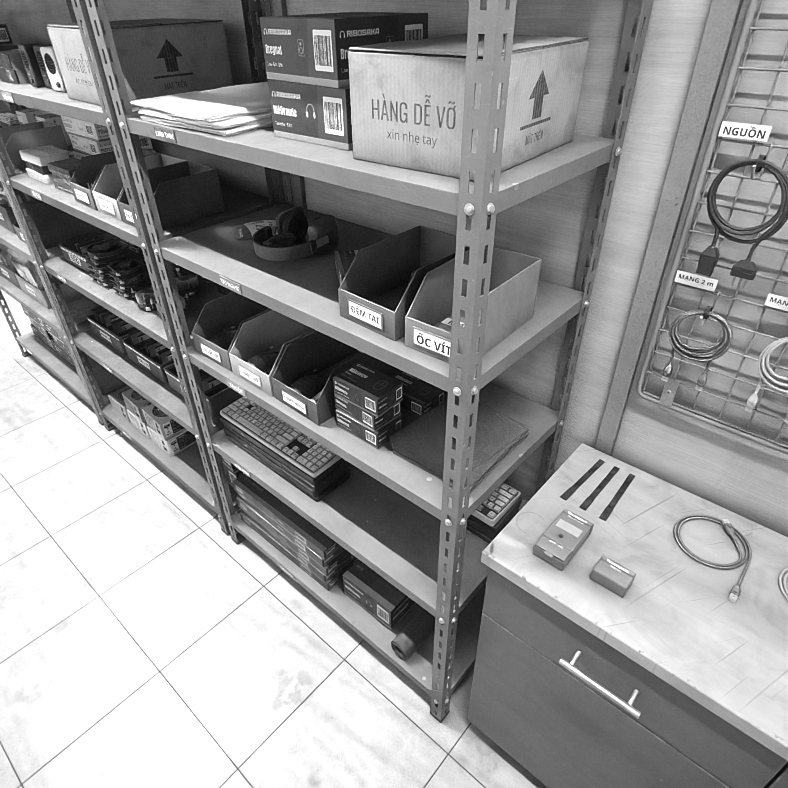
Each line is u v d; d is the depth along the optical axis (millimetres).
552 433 1445
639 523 1161
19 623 1860
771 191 907
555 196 1154
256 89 1319
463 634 1678
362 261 1097
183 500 2298
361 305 1050
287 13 1410
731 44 858
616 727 1092
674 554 1096
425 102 792
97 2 1168
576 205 1133
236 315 1690
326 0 1315
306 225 1422
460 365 897
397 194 830
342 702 1637
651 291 1093
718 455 1169
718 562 1079
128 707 1636
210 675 1708
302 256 1299
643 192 1037
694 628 970
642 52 940
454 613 1304
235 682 1689
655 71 940
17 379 3043
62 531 2176
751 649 938
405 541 1483
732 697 876
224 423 1787
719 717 899
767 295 977
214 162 1912
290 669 1719
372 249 1104
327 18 874
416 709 1617
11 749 1550
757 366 1040
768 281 967
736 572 1061
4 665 1745
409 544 1475
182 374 1716
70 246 2162
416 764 1503
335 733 1569
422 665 1603
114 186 1683
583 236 1153
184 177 1524
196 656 1757
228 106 1133
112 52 1221
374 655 1750
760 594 1022
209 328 1632
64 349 2917
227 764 1511
